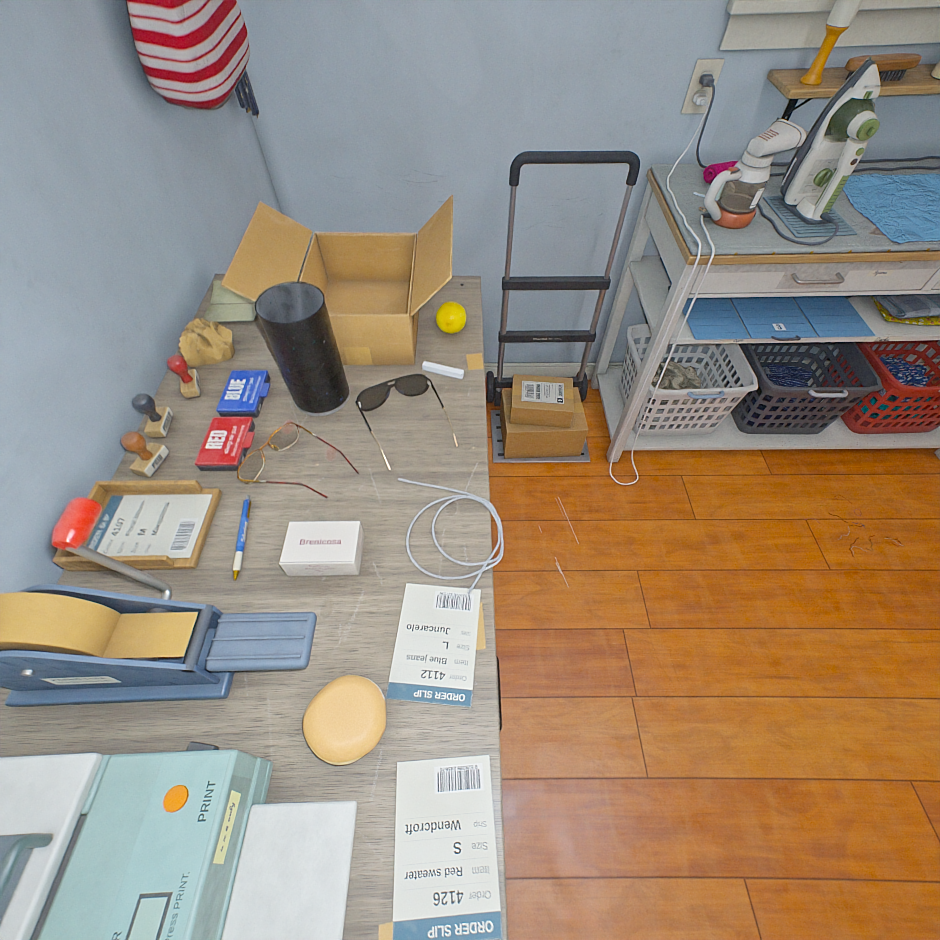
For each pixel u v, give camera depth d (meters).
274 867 0.472
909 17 1.242
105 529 0.722
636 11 1.221
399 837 0.525
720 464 1.915
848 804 1.287
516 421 1.794
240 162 1.306
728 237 1.229
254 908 0.456
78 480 0.753
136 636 0.551
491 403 2.094
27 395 0.670
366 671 0.622
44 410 0.696
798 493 1.840
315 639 0.644
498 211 1.594
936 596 1.615
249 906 0.457
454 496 0.769
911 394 1.692
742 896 1.180
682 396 1.678
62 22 0.750
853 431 1.895
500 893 0.502
